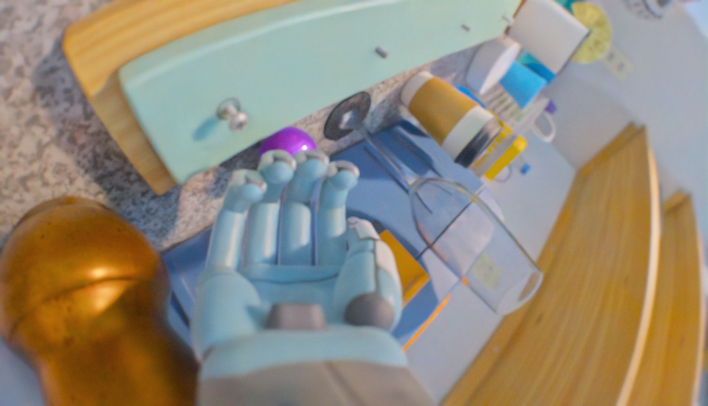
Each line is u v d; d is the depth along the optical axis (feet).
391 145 1.056
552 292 1.620
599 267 1.318
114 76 0.232
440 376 1.445
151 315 0.317
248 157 0.645
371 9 0.392
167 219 0.569
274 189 0.444
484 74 1.225
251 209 0.458
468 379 1.399
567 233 2.135
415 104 0.930
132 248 0.324
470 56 1.186
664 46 1.389
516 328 1.630
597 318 1.003
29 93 0.170
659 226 1.959
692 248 1.267
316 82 0.446
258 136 0.444
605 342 0.824
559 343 1.123
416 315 0.724
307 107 0.481
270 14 0.310
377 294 0.291
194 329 0.215
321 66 0.423
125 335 0.248
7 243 0.173
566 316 1.263
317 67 0.418
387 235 0.769
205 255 0.662
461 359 1.523
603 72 2.077
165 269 0.402
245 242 0.437
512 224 2.180
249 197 0.345
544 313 1.499
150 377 0.224
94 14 0.183
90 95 0.220
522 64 2.328
